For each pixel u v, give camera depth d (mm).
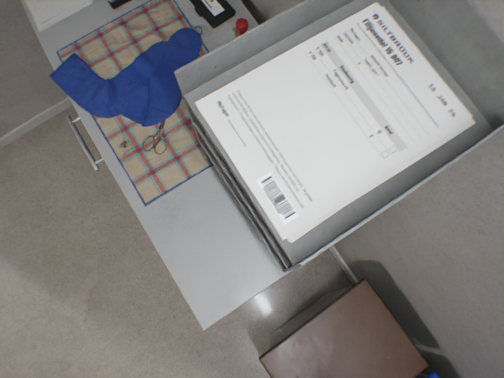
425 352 1377
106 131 923
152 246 1749
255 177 496
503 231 635
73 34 985
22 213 1767
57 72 955
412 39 560
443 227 806
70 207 1780
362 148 510
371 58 542
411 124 520
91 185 1808
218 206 889
